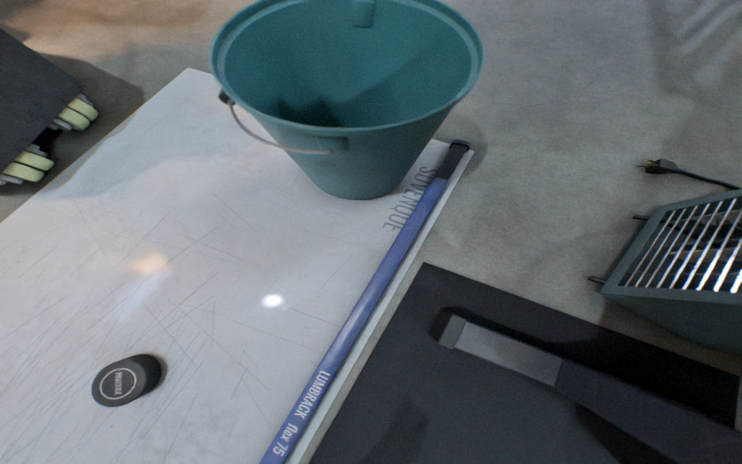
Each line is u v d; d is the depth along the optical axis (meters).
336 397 0.329
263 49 0.258
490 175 0.446
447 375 0.335
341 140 0.198
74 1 0.610
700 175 0.447
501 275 0.385
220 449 0.308
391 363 0.340
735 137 0.476
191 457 0.305
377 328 0.359
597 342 0.349
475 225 0.413
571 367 0.281
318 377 0.316
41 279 0.378
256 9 0.232
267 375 0.335
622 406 0.218
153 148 0.460
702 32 0.578
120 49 0.553
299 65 0.301
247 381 0.333
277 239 0.401
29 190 0.433
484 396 0.327
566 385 0.274
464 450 0.307
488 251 0.398
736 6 0.611
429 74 0.288
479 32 0.576
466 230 0.410
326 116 0.398
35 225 0.408
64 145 0.465
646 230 0.379
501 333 0.343
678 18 0.595
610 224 0.414
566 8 0.606
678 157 0.460
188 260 0.389
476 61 0.214
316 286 0.376
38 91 0.380
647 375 0.336
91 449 0.308
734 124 0.487
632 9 0.606
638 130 0.481
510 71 0.534
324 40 0.285
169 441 0.310
